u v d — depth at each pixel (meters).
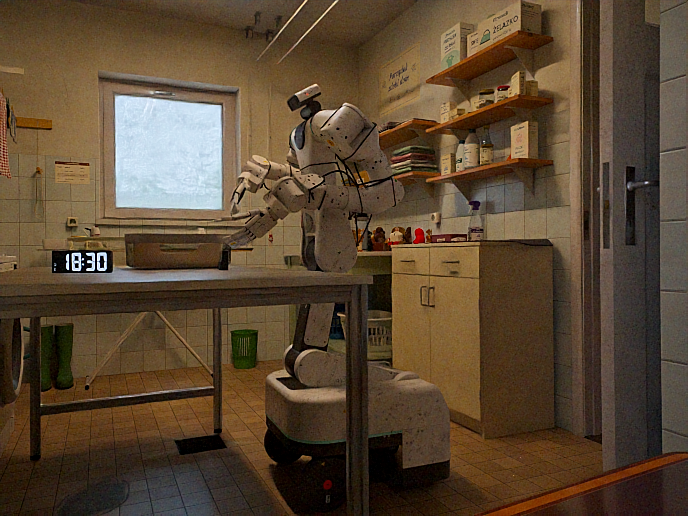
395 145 4.122
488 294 2.518
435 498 1.909
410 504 1.864
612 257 1.390
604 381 1.414
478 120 3.033
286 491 1.972
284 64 4.430
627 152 1.412
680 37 1.181
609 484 0.818
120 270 1.730
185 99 4.268
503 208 3.027
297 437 1.809
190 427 2.705
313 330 1.982
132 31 3.969
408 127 3.538
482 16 3.185
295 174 2.439
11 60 3.668
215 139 4.380
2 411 2.271
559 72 2.658
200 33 4.162
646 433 1.440
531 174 2.813
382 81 4.301
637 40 1.428
